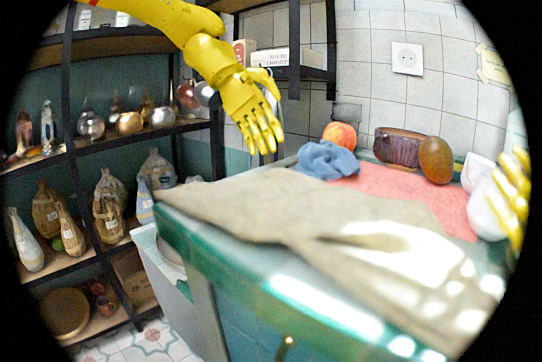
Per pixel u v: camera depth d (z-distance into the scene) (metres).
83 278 0.933
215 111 0.926
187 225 0.253
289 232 0.202
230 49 0.466
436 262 0.159
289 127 0.784
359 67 0.555
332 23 0.562
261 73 0.381
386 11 0.440
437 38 0.379
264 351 0.288
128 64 0.912
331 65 0.614
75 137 0.812
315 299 0.157
